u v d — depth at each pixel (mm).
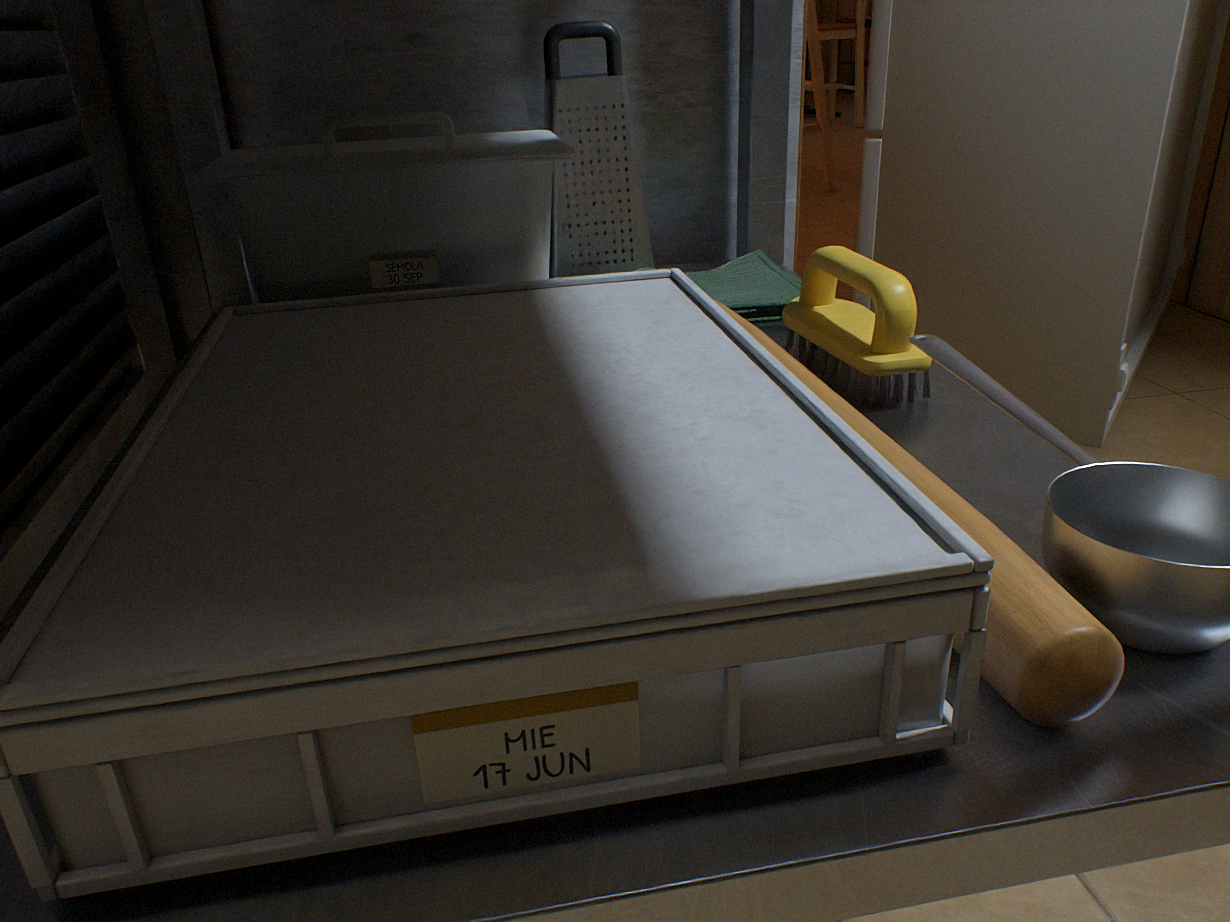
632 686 299
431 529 341
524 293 630
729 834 308
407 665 275
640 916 292
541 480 374
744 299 814
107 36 852
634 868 297
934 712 329
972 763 332
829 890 304
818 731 322
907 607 301
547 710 297
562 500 358
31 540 591
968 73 1176
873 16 1211
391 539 336
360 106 913
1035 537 469
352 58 895
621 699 301
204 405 464
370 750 291
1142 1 1054
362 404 457
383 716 281
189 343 973
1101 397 1231
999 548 371
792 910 304
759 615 292
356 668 273
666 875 294
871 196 1296
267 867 303
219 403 466
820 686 314
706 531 332
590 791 309
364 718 280
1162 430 1299
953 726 329
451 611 293
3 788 267
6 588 553
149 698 264
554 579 308
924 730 329
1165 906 624
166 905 291
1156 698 358
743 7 904
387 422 435
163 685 264
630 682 299
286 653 269
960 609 305
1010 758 333
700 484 365
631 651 288
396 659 275
